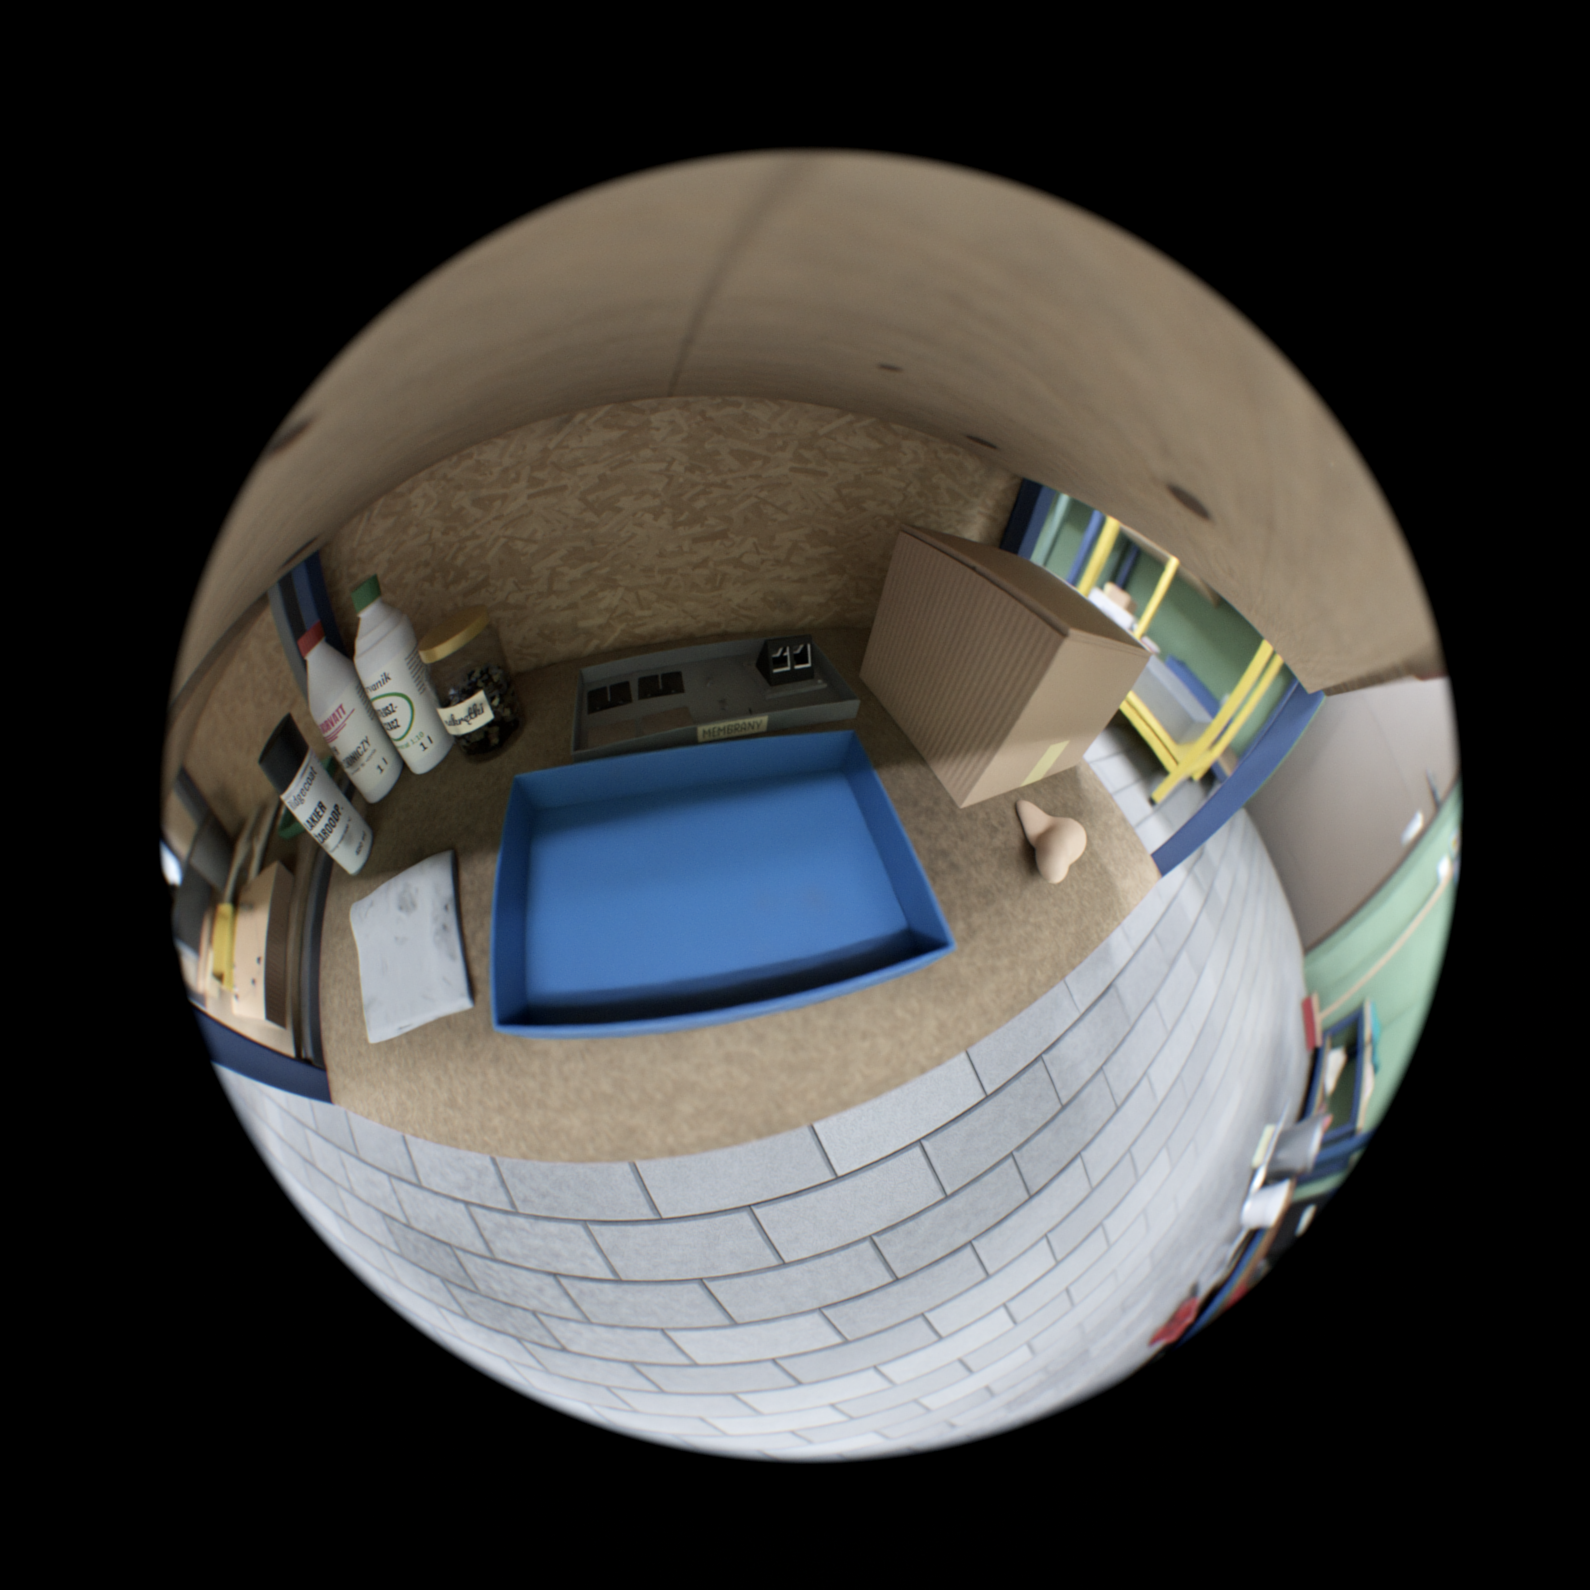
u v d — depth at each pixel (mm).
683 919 255
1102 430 67
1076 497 290
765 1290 136
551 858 259
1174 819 716
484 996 180
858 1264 172
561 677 399
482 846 251
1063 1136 274
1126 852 372
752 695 414
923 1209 228
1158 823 684
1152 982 421
